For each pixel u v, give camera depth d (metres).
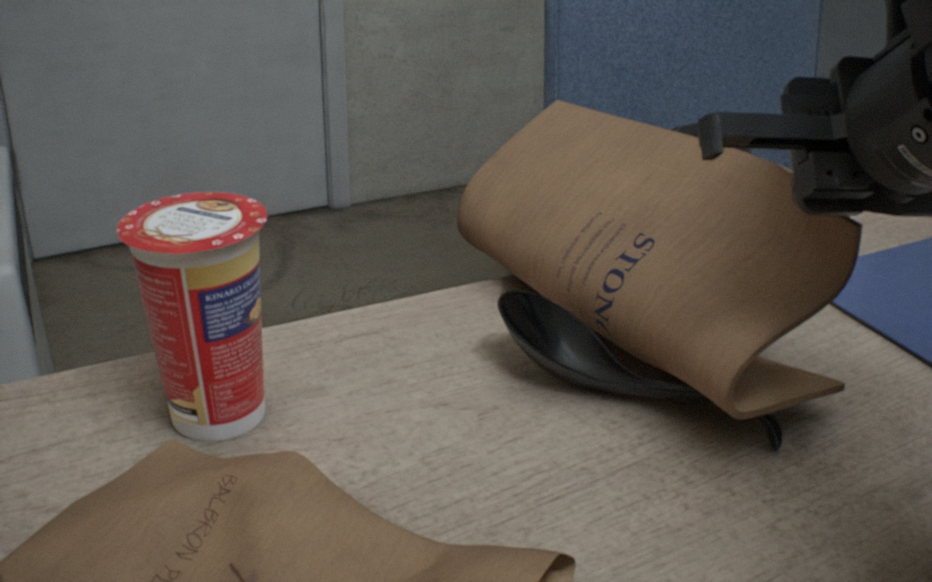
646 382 0.491
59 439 0.454
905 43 0.327
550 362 0.490
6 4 1.976
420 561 0.386
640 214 0.520
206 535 0.385
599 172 0.562
